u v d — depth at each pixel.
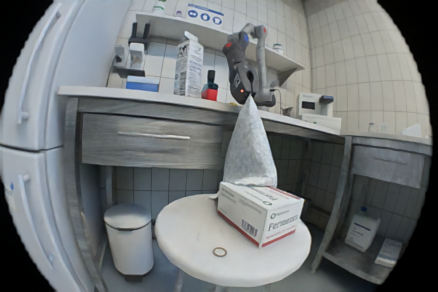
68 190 0.360
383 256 0.409
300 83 1.461
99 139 0.407
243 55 0.519
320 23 1.298
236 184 0.346
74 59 0.383
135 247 0.642
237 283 0.173
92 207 0.697
